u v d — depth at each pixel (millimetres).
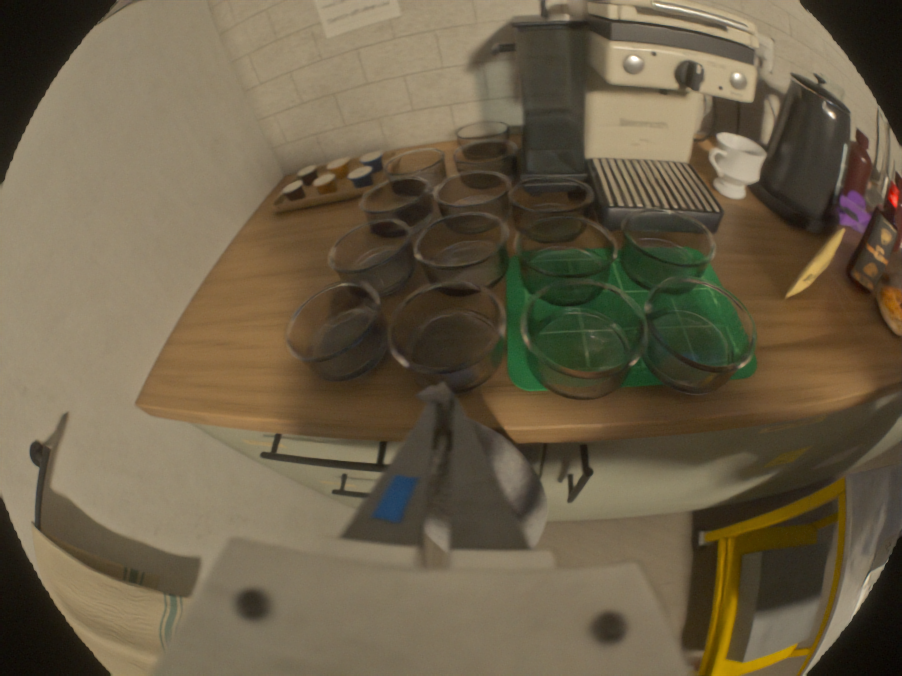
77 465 252
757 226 360
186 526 417
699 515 880
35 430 191
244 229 585
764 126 487
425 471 114
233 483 543
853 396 205
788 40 287
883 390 194
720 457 393
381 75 538
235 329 405
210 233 518
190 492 442
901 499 175
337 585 52
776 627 394
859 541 214
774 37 305
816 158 270
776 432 321
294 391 328
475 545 83
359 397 311
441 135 639
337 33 464
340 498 820
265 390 335
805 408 224
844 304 261
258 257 503
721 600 573
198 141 458
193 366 380
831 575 543
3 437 119
